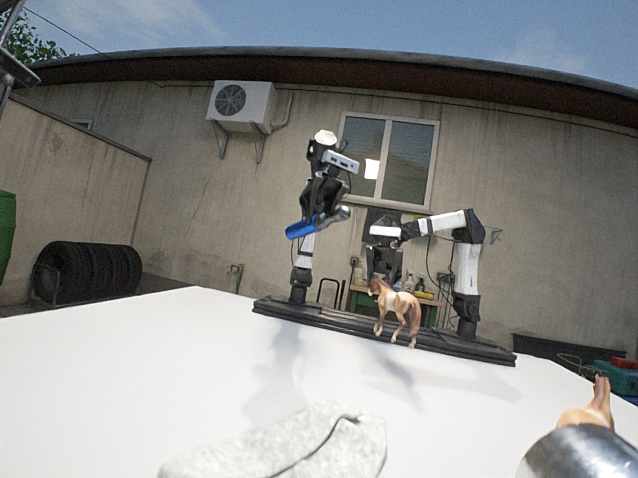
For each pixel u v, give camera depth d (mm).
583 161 2612
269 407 396
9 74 363
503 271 2662
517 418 466
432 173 2846
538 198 2665
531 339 2525
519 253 2650
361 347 752
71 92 3945
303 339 733
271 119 3095
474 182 2792
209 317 762
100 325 544
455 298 898
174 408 346
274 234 3108
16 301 2133
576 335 2475
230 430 329
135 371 410
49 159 2267
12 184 1986
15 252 2089
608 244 2496
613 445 183
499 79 2465
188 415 339
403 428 398
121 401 331
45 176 2259
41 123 2128
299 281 927
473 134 2838
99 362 407
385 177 2956
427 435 387
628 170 2514
